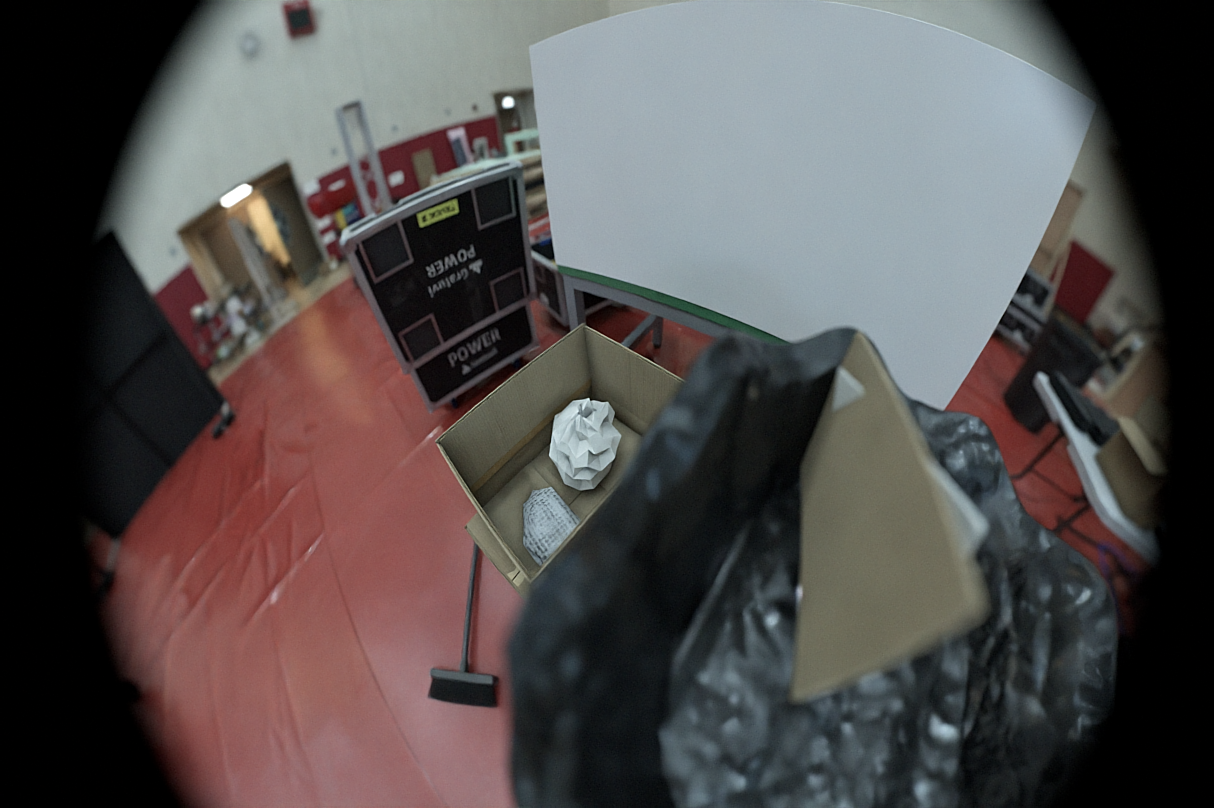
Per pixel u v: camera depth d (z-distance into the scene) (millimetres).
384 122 4608
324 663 770
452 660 878
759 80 387
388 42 3632
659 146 584
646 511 210
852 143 359
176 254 1869
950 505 121
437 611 988
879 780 124
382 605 974
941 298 384
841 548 177
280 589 924
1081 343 828
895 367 522
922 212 338
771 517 299
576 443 713
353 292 3470
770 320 681
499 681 848
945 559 84
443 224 924
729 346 239
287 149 3108
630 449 861
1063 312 2512
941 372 447
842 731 165
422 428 1606
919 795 106
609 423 793
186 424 1595
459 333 1269
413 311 1040
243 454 1526
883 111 293
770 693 194
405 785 570
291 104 2739
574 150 703
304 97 2885
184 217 1800
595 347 810
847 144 366
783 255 573
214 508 1163
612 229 801
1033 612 111
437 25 4214
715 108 467
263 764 424
